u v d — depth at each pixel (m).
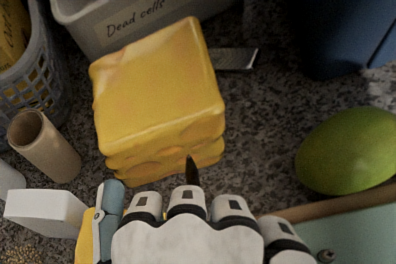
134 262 0.139
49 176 0.404
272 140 0.324
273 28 0.341
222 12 0.367
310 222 0.272
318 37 0.272
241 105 0.342
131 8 0.335
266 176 0.321
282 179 0.315
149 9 0.341
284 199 0.312
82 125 0.423
